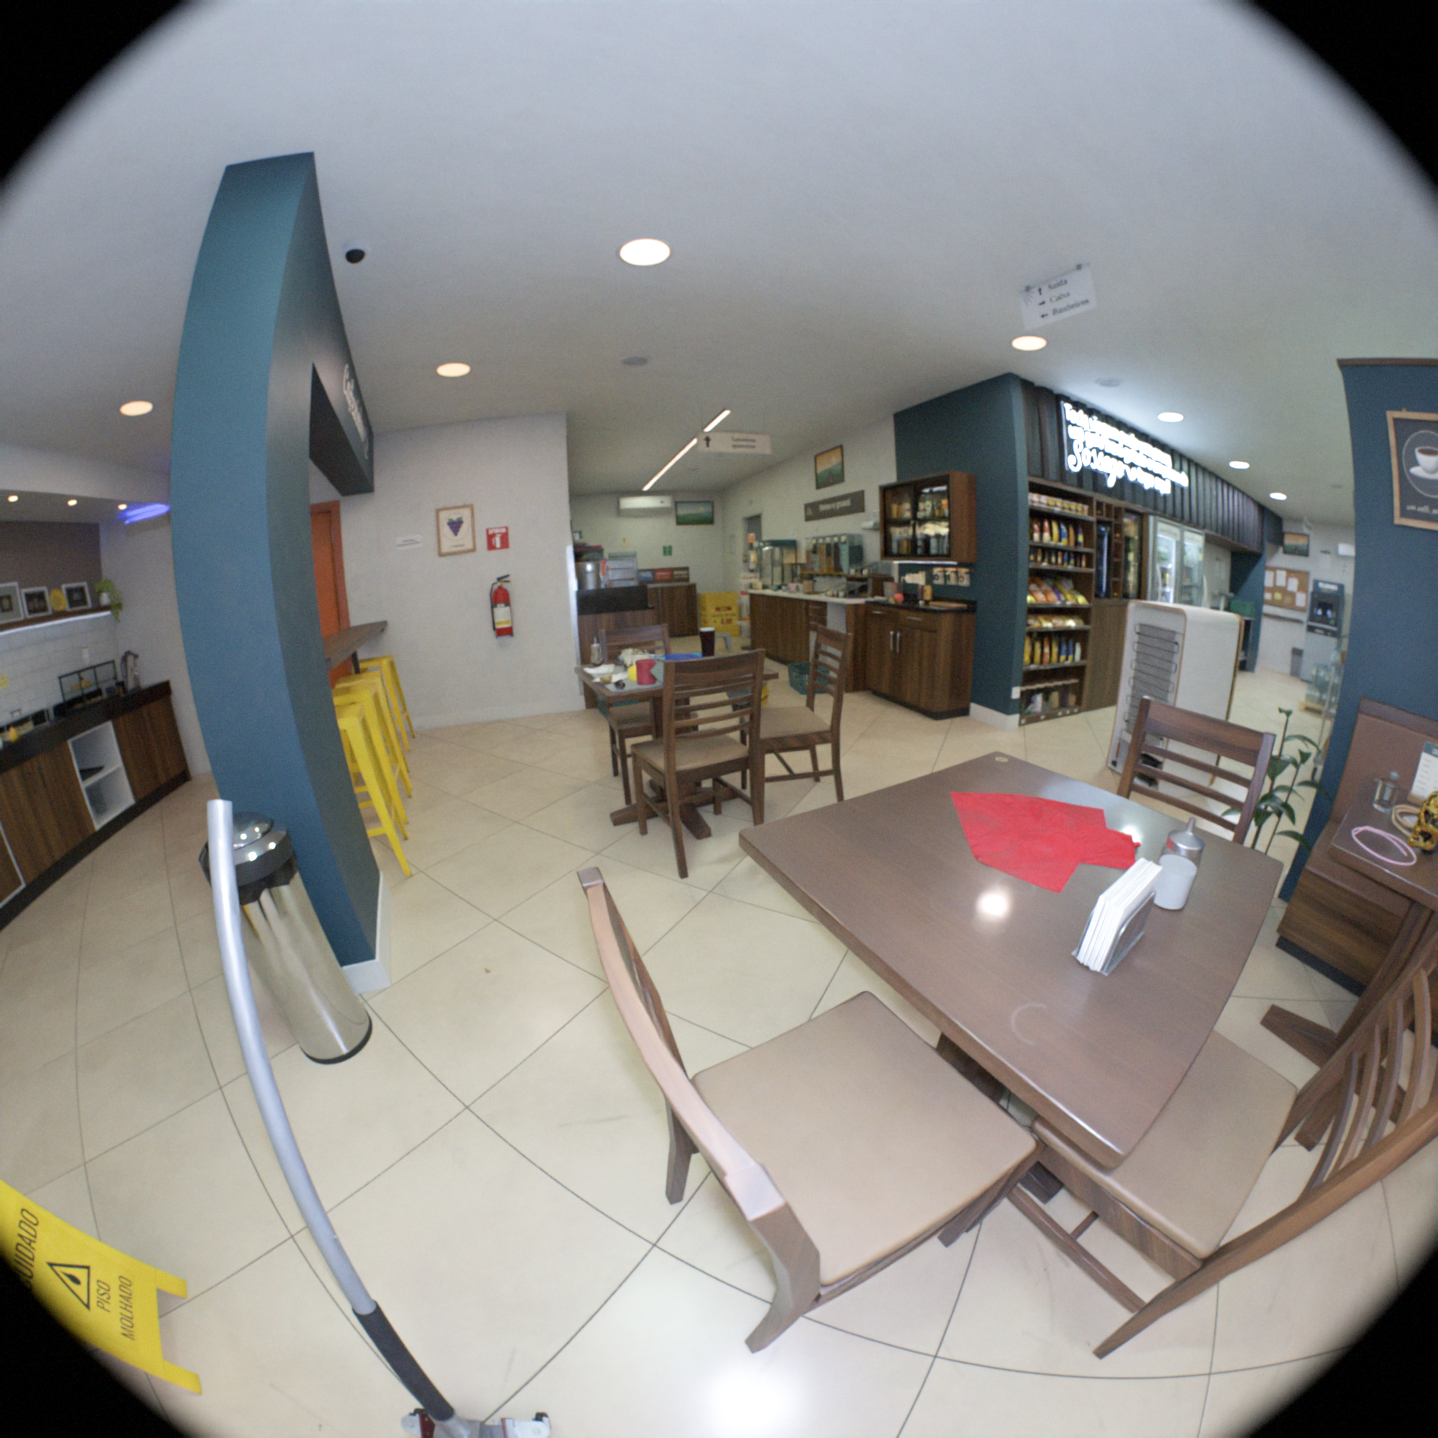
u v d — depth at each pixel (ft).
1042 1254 1.740
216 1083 2.639
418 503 12.450
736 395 12.688
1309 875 3.131
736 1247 2.240
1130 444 10.979
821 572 18.845
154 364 3.886
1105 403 9.908
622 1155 2.971
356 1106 2.982
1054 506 11.050
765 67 2.183
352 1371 0.850
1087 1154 1.468
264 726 3.495
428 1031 3.997
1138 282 4.422
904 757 10.619
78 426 3.843
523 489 13.290
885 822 3.048
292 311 2.983
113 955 3.560
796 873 2.589
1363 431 2.265
